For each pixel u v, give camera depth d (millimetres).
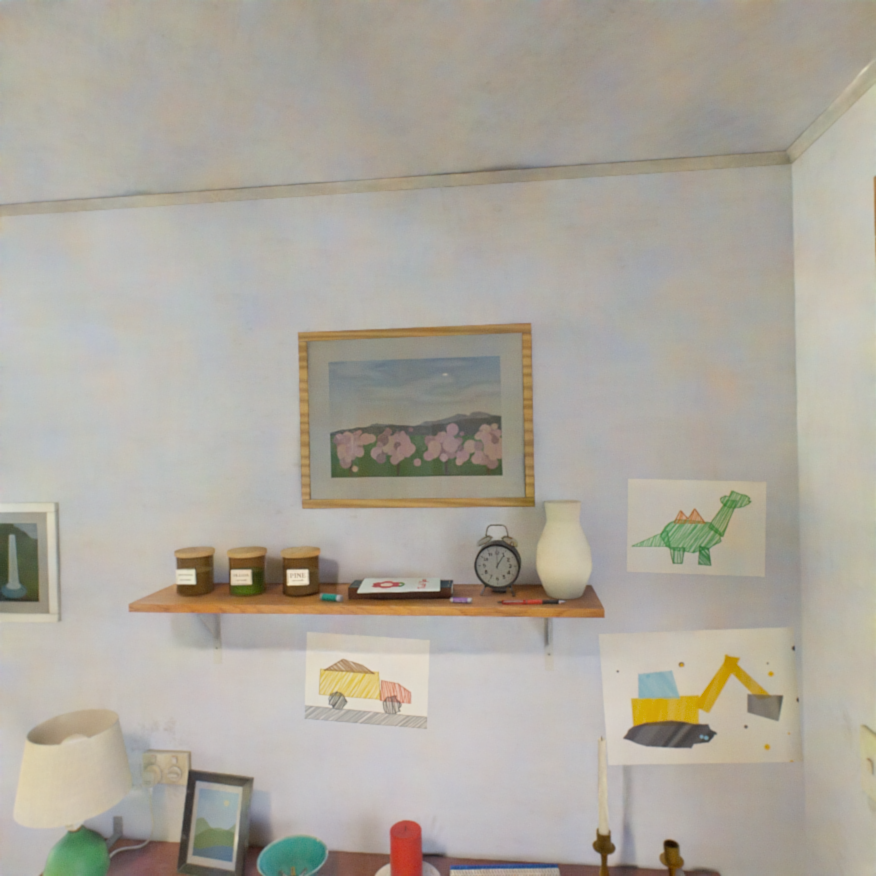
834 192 1197
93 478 1561
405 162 1375
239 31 923
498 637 1448
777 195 1376
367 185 1472
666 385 1404
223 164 1366
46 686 1578
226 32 925
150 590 1545
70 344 1568
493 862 1425
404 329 1453
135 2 858
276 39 944
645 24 927
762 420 1381
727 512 1389
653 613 1409
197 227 1529
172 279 1536
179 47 958
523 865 1399
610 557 1419
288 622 1505
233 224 1518
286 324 1504
